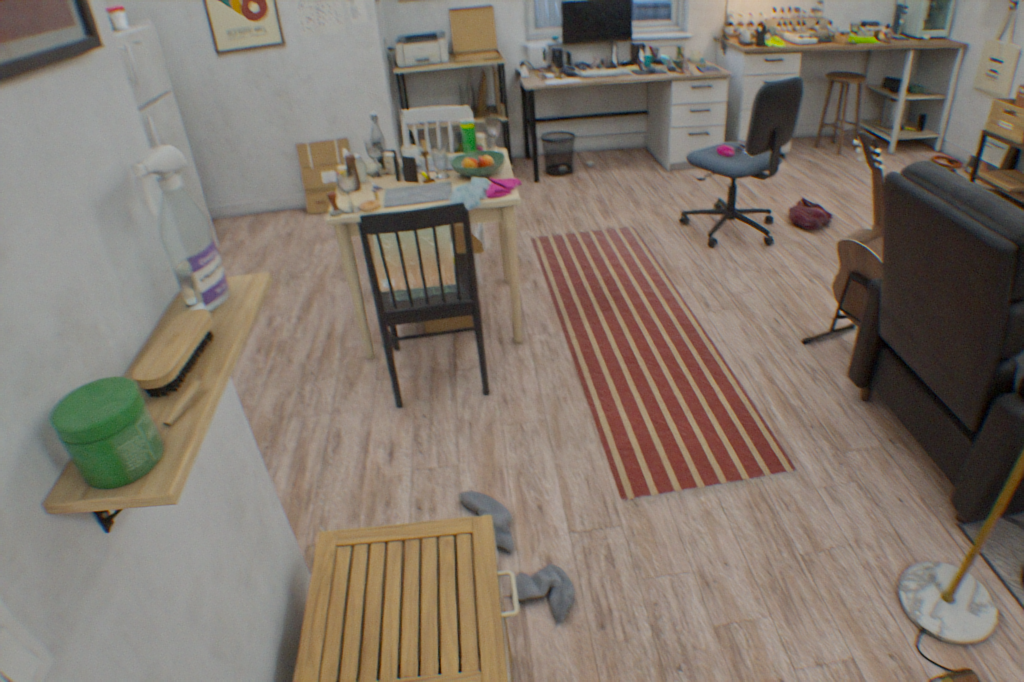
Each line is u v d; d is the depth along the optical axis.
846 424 2.481
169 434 0.737
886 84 5.142
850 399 2.604
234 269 4.030
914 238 1.913
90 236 0.803
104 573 0.745
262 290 1.031
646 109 5.344
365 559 1.366
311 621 1.236
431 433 2.620
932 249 1.832
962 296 1.744
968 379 1.824
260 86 4.333
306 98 4.416
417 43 4.499
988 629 1.673
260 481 1.332
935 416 2.098
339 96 4.435
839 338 2.972
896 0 4.986
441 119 3.585
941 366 1.956
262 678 1.177
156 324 0.958
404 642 1.194
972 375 1.798
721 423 2.542
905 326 2.122
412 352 3.114
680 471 2.344
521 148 5.418
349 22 4.174
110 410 0.642
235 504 1.185
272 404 2.840
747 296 3.343
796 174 4.791
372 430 2.656
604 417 2.625
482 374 2.751
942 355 1.933
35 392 0.665
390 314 2.559
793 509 2.153
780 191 4.519
